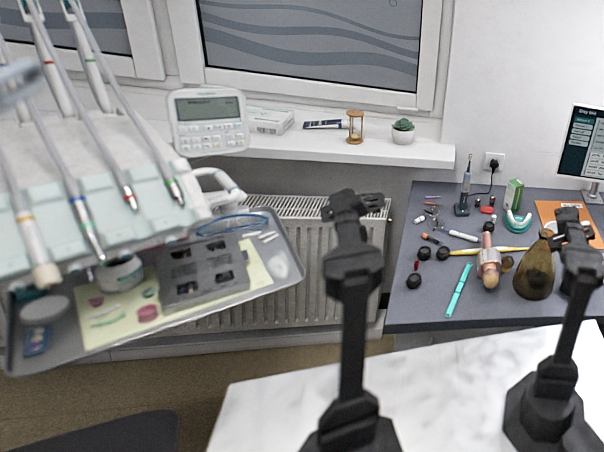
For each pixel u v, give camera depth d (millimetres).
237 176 1748
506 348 1289
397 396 1124
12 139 1123
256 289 1194
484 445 1073
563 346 1050
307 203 1763
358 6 1761
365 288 873
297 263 1280
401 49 1866
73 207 991
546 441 1098
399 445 1031
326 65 1838
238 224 1367
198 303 1128
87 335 1033
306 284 1838
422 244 1596
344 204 1096
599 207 2045
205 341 1882
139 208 1057
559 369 1070
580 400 1203
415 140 1834
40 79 658
